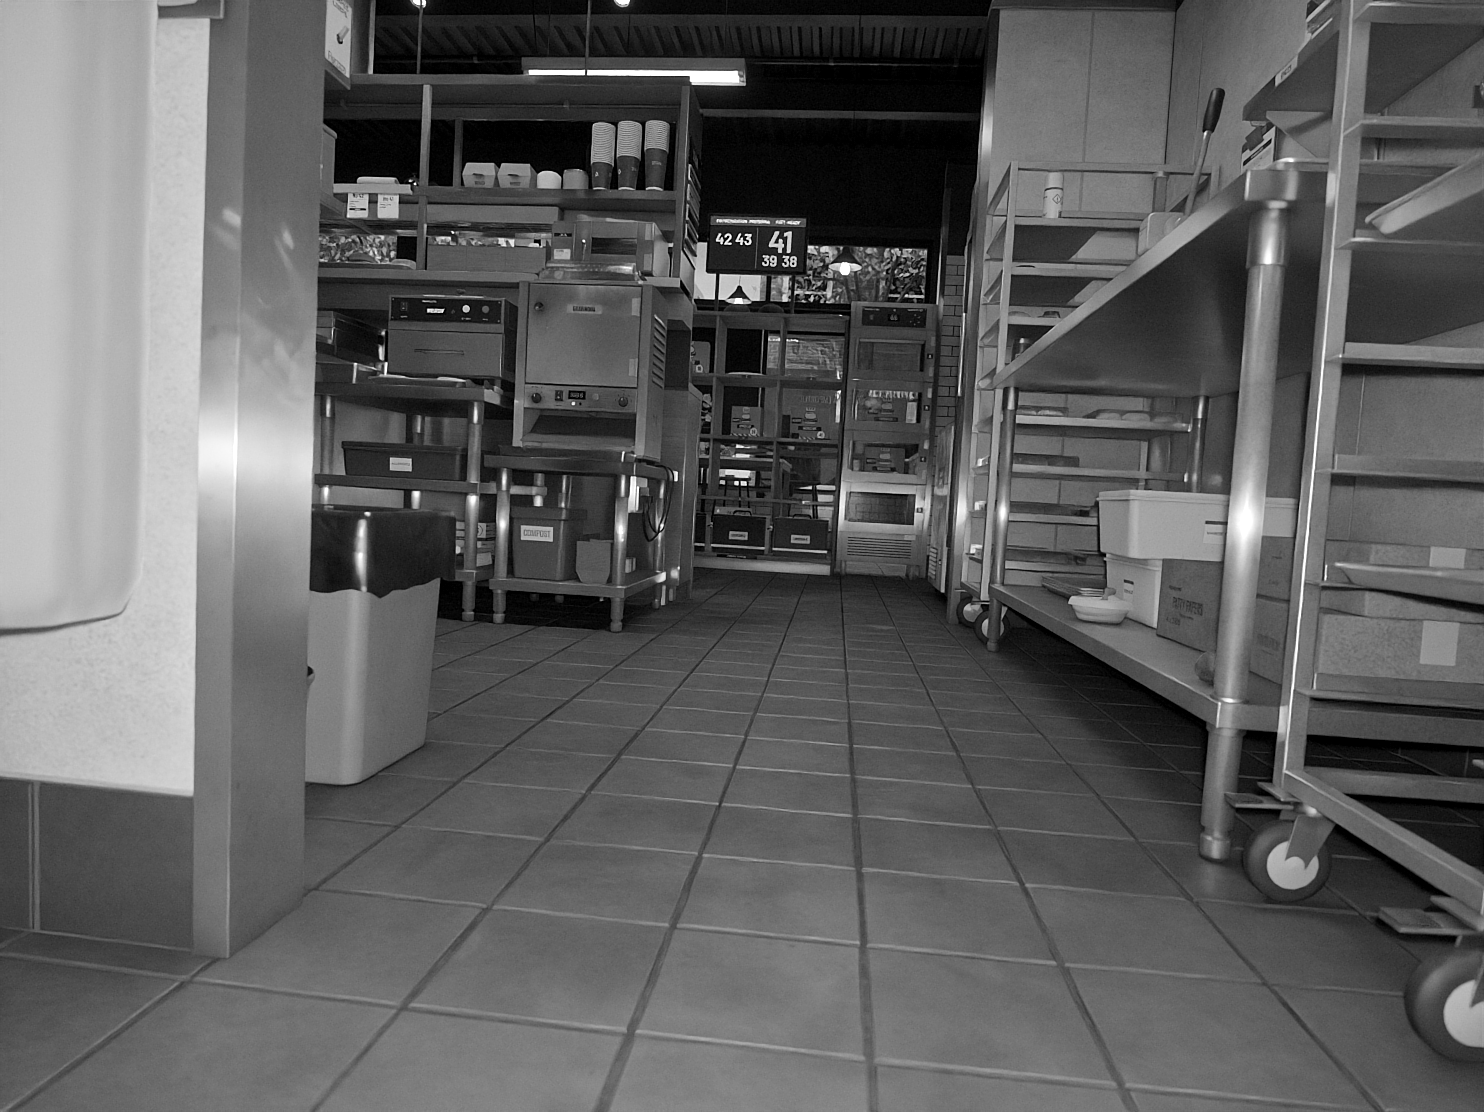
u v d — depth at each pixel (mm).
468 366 3207
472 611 3048
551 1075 707
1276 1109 709
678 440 3719
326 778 1344
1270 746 1913
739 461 7275
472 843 1160
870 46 6965
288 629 913
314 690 1331
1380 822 930
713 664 2519
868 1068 744
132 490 739
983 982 885
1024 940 978
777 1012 813
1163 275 1522
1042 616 2244
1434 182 917
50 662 848
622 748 1639
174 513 827
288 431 892
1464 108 1787
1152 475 3086
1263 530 1986
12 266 630
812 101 7532
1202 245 1345
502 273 3421
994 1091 717
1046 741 1872
